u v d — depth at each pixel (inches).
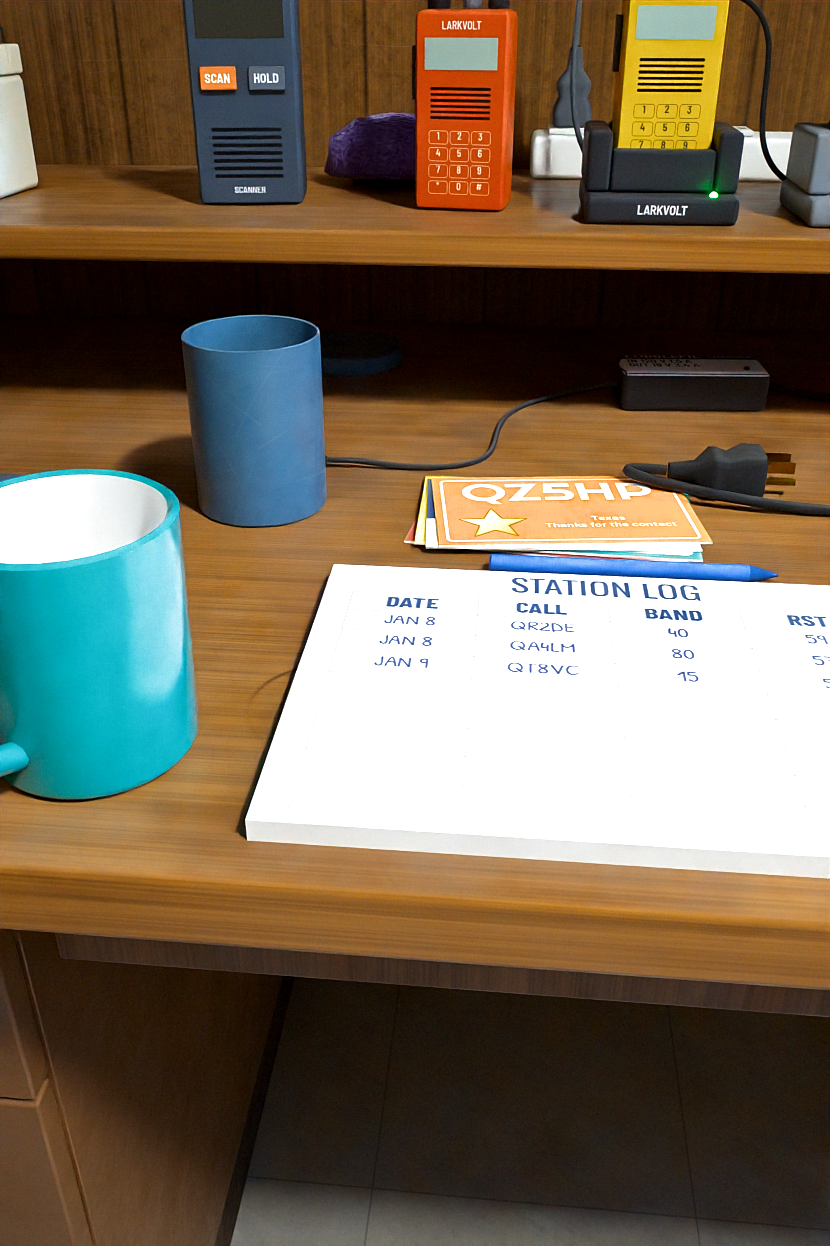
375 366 32.38
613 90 33.45
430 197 27.02
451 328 36.79
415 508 23.91
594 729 16.10
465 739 15.90
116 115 35.23
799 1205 40.22
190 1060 32.16
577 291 36.57
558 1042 46.57
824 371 32.53
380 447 27.13
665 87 24.85
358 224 25.57
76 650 13.89
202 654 18.64
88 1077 23.84
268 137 27.07
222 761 16.03
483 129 25.96
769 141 30.55
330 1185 40.97
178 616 14.98
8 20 34.13
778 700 16.75
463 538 21.97
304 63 33.92
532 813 14.46
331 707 16.62
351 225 25.46
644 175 25.34
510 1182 41.06
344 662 17.74
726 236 24.26
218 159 27.32
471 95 25.66
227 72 26.23
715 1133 42.80
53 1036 21.78
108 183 31.34
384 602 19.48
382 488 24.88
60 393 30.90
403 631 18.60
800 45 32.35
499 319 37.29
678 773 15.19
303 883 13.87
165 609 14.58
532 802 14.65
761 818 14.35
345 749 15.69
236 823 14.83
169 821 14.87
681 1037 46.76
